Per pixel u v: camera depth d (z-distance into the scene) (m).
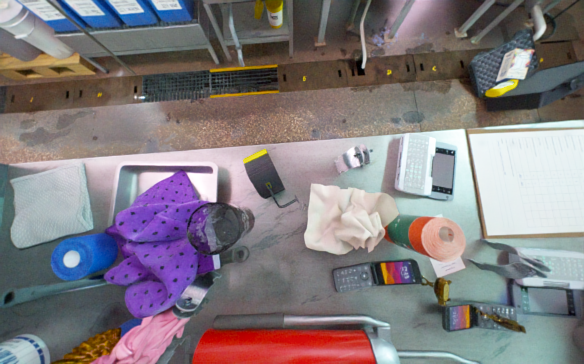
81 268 0.250
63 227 0.282
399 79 1.303
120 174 0.277
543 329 0.266
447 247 0.195
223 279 0.281
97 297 0.280
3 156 1.261
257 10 1.114
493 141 0.302
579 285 0.258
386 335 0.232
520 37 1.152
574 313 0.263
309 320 0.239
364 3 1.392
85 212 0.294
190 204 0.259
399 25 1.238
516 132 0.304
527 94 1.012
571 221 0.283
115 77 1.333
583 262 0.262
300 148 0.308
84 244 0.253
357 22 1.370
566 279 0.259
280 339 0.234
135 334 0.193
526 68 1.131
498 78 1.192
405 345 0.266
